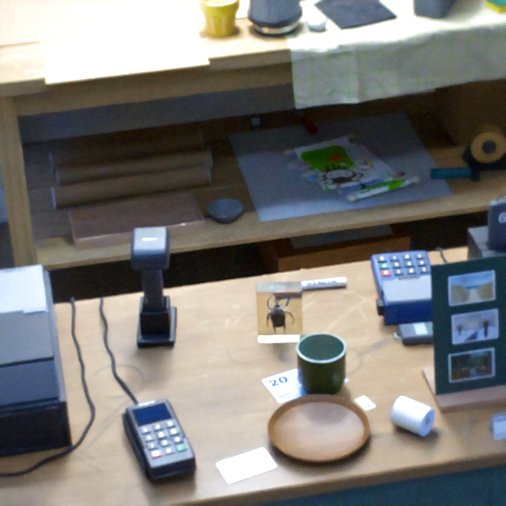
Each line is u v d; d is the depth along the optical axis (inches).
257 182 173.74
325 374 100.20
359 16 155.30
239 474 95.55
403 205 168.21
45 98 150.47
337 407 100.16
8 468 97.06
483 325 99.14
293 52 150.63
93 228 166.58
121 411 101.40
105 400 102.46
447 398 100.21
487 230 112.72
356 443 97.06
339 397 100.33
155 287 105.79
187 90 152.89
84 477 96.02
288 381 103.34
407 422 97.40
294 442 97.63
